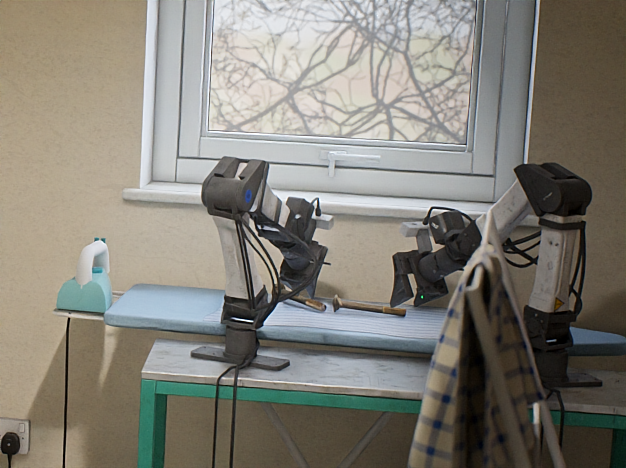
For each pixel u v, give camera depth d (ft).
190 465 12.644
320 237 12.118
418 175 12.347
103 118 12.414
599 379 10.152
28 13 12.445
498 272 6.175
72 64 12.415
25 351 12.859
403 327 11.003
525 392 6.471
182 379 10.075
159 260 12.466
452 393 6.329
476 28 12.142
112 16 12.279
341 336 10.759
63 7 12.367
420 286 10.945
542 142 11.605
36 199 12.649
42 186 12.621
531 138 11.621
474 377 6.344
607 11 11.362
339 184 12.511
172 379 10.087
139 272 12.521
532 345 10.082
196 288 12.167
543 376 10.064
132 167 12.412
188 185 12.701
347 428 12.279
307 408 12.337
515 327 6.493
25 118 12.575
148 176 12.750
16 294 12.808
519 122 12.098
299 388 9.951
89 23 12.333
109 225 12.527
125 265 12.542
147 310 11.305
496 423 6.251
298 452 11.458
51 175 12.589
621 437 10.498
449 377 6.339
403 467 12.213
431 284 10.993
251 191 10.016
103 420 12.775
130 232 12.492
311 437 12.362
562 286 10.009
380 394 9.866
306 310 11.468
